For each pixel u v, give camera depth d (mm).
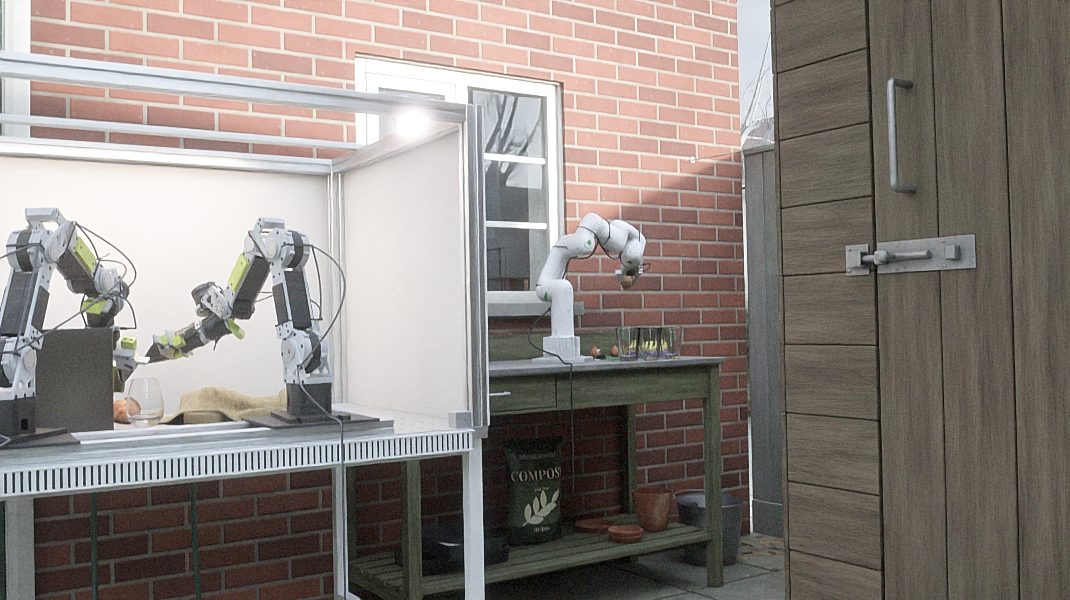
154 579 3001
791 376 1650
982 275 1356
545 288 3515
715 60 4428
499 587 3653
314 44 3350
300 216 2860
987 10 1347
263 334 2790
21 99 2814
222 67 3169
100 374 2096
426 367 2433
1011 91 1318
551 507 3495
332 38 3388
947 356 1403
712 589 3563
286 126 3285
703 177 4363
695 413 4292
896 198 1475
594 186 4015
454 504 3603
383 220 2653
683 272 4277
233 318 2226
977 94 1361
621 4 4126
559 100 3957
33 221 1910
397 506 3473
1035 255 1292
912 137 1450
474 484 2162
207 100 3139
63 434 1818
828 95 1582
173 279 2657
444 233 2347
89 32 2943
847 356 1552
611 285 4049
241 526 3159
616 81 4098
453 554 3054
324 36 3371
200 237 2700
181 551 3050
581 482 3932
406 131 2433
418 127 2375
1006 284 1327
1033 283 1294
